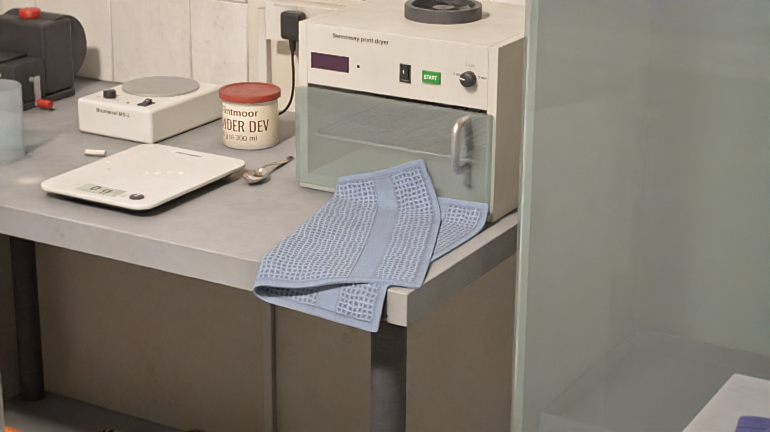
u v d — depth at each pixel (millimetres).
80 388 2716
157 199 1871
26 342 2640
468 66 1814
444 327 2297
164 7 2388
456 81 1828
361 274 1675
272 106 2130
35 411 2638
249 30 2327
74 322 2679
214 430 2584
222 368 2538
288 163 2076
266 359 2467
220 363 2537
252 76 2347
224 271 1755
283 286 1681
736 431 1251
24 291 2610
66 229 1860
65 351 2709
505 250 1839
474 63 1809
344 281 1663
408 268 1694
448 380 2320
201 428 2598
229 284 1757
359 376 2401
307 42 1918
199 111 2231
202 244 1777
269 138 2138
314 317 2414
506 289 2226
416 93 1859
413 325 2324
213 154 2049
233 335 2507
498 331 2252
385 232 1801
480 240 1797
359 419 2424
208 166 1999
